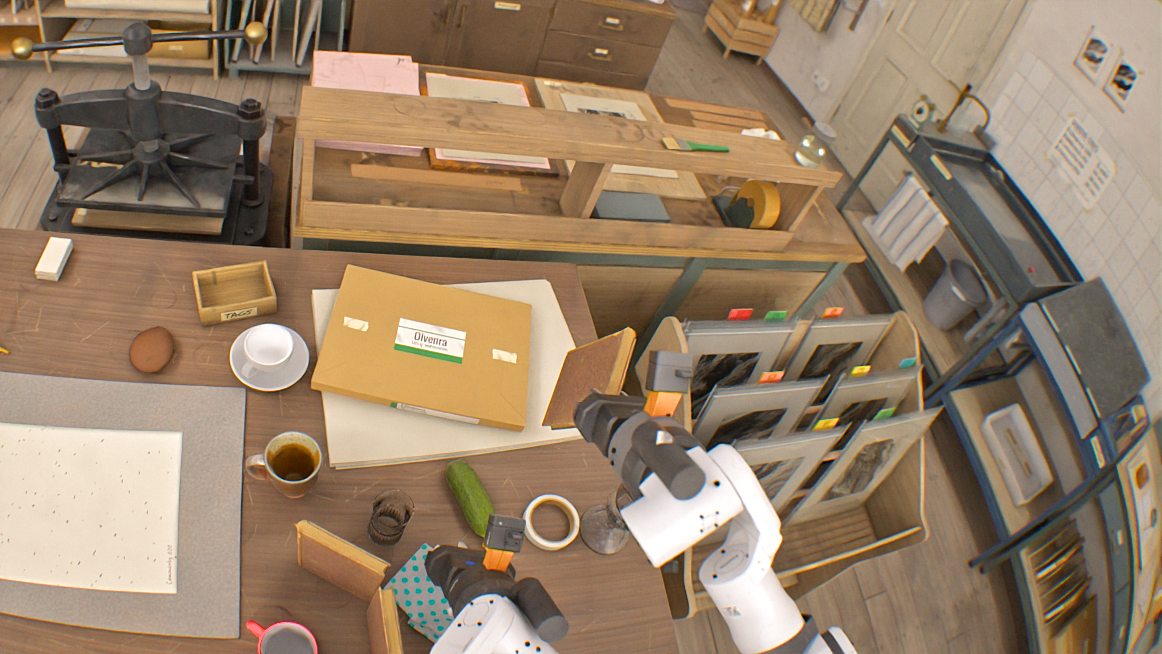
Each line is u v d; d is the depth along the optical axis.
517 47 3.234
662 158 1.332
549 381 1.192
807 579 1.556
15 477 0.851
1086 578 1.236
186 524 0.874
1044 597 1.356
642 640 0.843
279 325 1.165
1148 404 1.349
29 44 1.209
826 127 1.411
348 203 1.362
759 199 1.547
